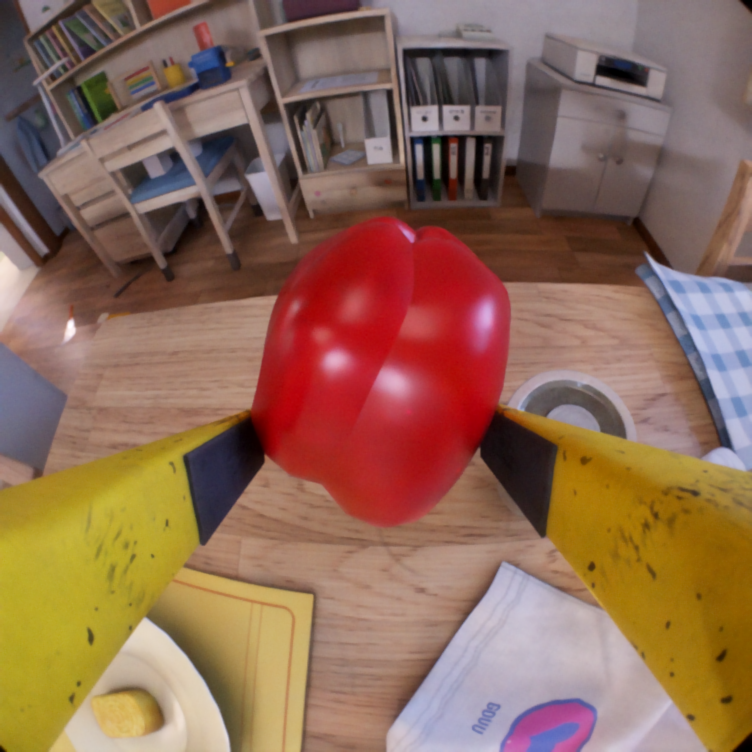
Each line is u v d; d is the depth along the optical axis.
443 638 0.155
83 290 1.654
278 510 0.204
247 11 0.930
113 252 1.500
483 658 0.144
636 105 0.853
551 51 0.932
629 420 0.123
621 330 0.238
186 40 0.999
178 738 0.118
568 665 0.131
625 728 0.090
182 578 0.181
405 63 1.076
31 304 1.750
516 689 0.130
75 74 0.975
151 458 0.056
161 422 0.248
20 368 0.742
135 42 0.940
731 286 0.237
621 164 1.088
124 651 0.148
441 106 1.151
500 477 0.091
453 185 1.443
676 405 0.199
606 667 0.125
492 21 0.963
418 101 1.320
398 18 1.002
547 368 0.231
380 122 1.408
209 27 0.967
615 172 1.126
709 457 0.157
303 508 0.204
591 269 1.225
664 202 1.079
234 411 0.245
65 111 1.028
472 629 0.153
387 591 0.173
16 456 0.643
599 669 0.125
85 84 0.938
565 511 0.057
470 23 0.988
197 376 0.266
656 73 0.723
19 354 1.488
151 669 0.143
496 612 0.153
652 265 0.245
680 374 0.211
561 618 0.146
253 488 0.214
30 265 2.111
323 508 0.202
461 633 0.153
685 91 0.709
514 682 0.132
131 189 1.214
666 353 0.222
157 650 0.146
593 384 0.135
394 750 0.113
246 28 1.000
